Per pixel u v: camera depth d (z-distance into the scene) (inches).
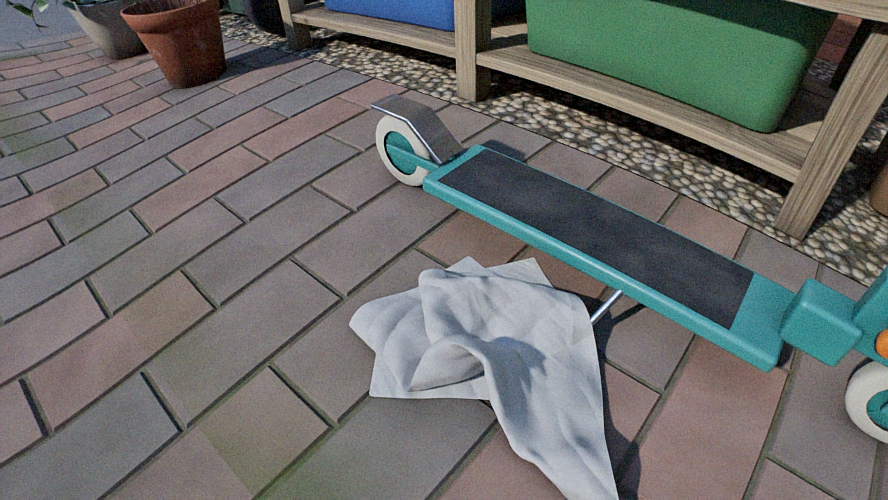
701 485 13.37
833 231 22.09
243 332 17.30
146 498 12.64
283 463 13.81
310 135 27.68
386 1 32.01
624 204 22.88
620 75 24.91
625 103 23.63
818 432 14.36
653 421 15.08
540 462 13.35
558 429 14.46
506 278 17.40
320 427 14.73
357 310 17.36
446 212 22.26
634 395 15.65
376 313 17.06
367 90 32.09
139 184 24.71
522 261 19.97
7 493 12.55
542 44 26.86
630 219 18.00
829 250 21.02
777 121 21.12
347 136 27.42
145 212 22.75
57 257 20.33
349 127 28.22
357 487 13.41
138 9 32.12
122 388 15.32
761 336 14.15
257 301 18.40
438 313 16.45
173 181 24.89
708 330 14.61
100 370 15.81
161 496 12.73
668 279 15.81
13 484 12.73
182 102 32.69
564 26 25.01
